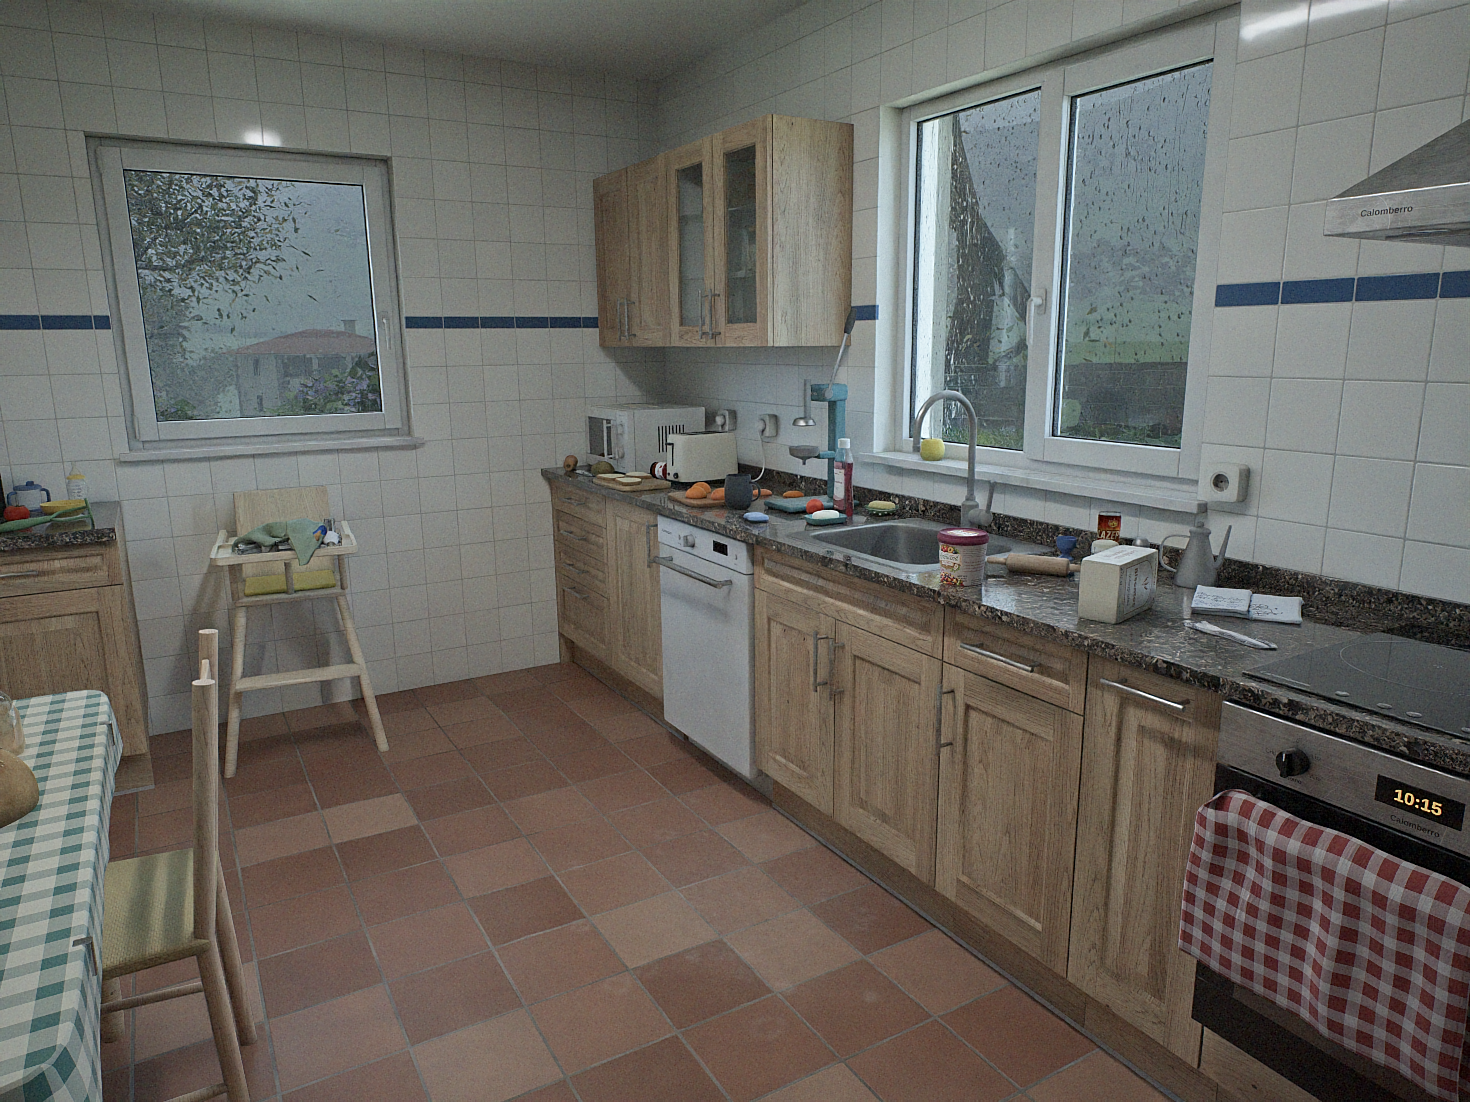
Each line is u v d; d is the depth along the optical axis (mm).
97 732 1801
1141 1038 1948
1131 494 2383
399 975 2294
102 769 1652
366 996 2222
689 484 3747
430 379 4015
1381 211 1432
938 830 2314
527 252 4125
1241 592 2045
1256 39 2037
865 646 2477
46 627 2999
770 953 2362
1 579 2923
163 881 1852
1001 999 2189
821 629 2639
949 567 2191
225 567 3753
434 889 2655
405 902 2594
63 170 3290
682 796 3182
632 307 3997
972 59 2711
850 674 2548
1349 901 1370
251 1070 1998
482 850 2857
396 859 2812
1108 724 1846
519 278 4127
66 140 3280
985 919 2208
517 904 2580
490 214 4021
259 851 2864
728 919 2503
